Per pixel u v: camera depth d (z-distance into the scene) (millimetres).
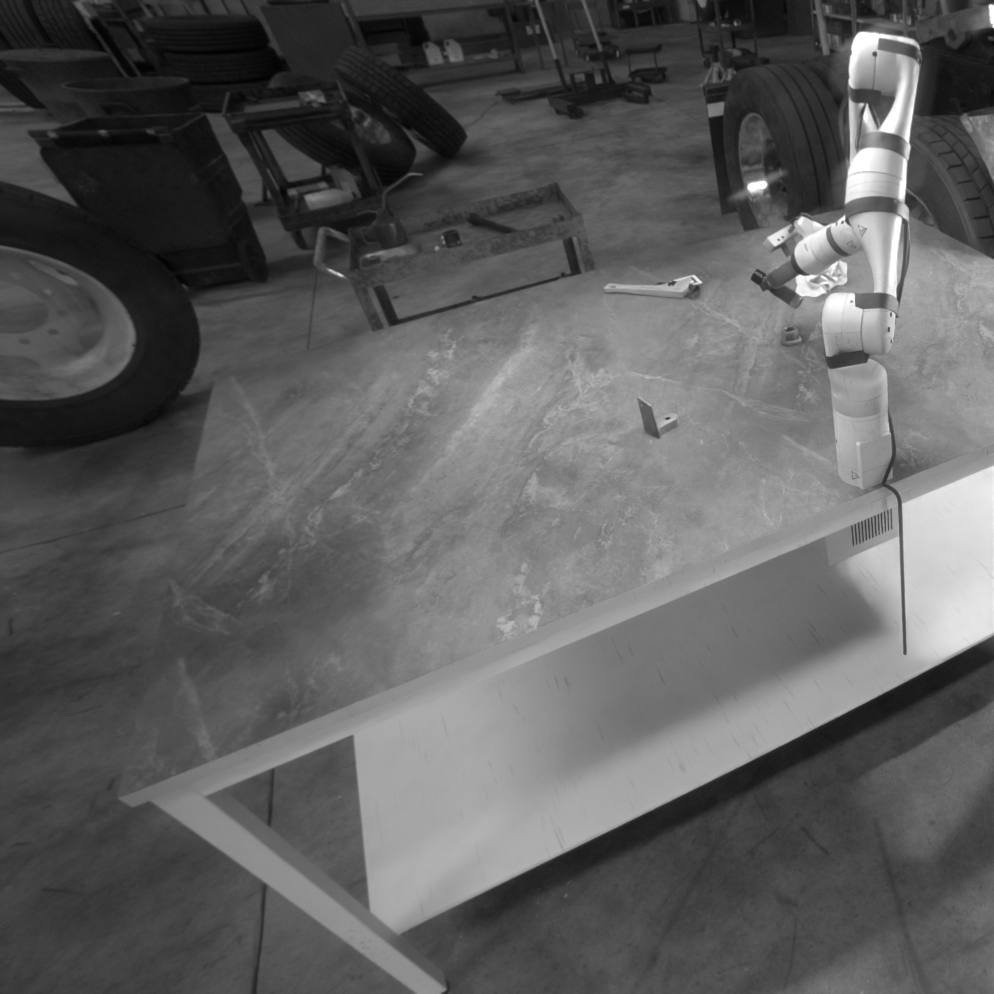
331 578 1184
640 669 1831
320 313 3979
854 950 1545
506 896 1613
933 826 1767
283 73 5293
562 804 1549
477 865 1438
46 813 1756
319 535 1266
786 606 1991
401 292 4159
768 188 3827
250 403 1614
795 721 1722
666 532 1271
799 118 3139
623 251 4494
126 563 2440
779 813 1792
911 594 2023
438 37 12088
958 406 1555
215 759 924
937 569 2092
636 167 5886
